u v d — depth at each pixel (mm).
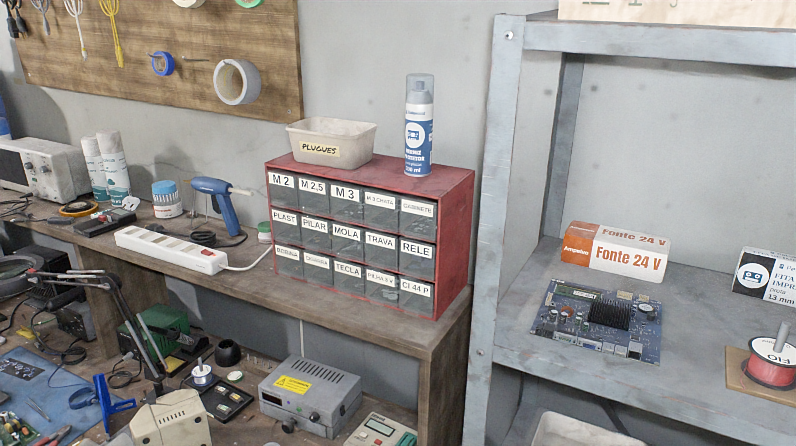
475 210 1148
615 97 942
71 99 1644
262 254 1258
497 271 702
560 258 986
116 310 1521
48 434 1278
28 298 1805
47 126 1752
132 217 1404
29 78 1677
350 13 1116
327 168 1044
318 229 1065
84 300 1597
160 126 1505
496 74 610
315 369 1369
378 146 1201
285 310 1073
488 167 655
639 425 1154
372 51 1124
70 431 1287
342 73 1176
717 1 534
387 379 1454
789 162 860
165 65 1331
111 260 1476
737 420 631
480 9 993
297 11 1171
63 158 1461
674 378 693
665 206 969
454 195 970
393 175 1012
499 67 606
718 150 899
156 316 1555
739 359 716
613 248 921
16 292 1388
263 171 1388
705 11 541
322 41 1170
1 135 1660
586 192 1025
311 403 1260
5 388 1418
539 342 758
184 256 1180
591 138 986
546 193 1033
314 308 1057
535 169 1055
